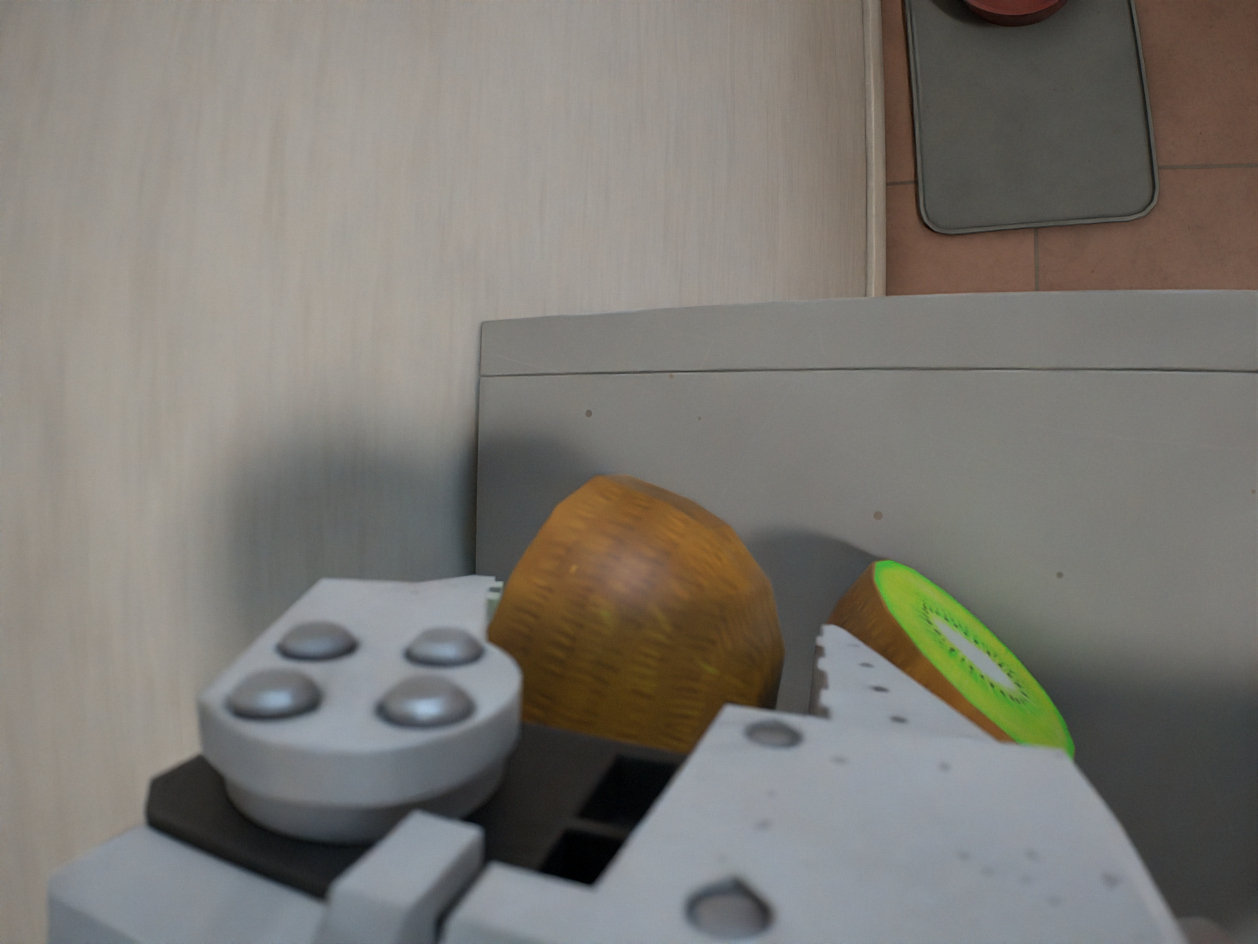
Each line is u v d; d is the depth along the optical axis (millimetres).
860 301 176
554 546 92
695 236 413
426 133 223
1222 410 138
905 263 938
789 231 581
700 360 196
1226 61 735
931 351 168
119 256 142
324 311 193
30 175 124
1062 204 837
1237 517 137
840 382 178
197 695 163
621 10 328
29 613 128
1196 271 770
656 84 363
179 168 153
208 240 161
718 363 193
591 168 311
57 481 134
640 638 86
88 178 134
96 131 135
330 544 199
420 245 224
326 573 198
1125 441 148
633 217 347
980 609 163
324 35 185
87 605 140
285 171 179
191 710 161
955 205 900
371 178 205
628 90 337
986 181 880
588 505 97
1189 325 141
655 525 96
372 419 211
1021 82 853
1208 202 759
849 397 177
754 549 189
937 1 897
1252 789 133
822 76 676
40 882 126
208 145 159
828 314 179
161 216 150
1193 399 141
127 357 146
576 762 55
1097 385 151
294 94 178
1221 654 138
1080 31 813
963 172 893
